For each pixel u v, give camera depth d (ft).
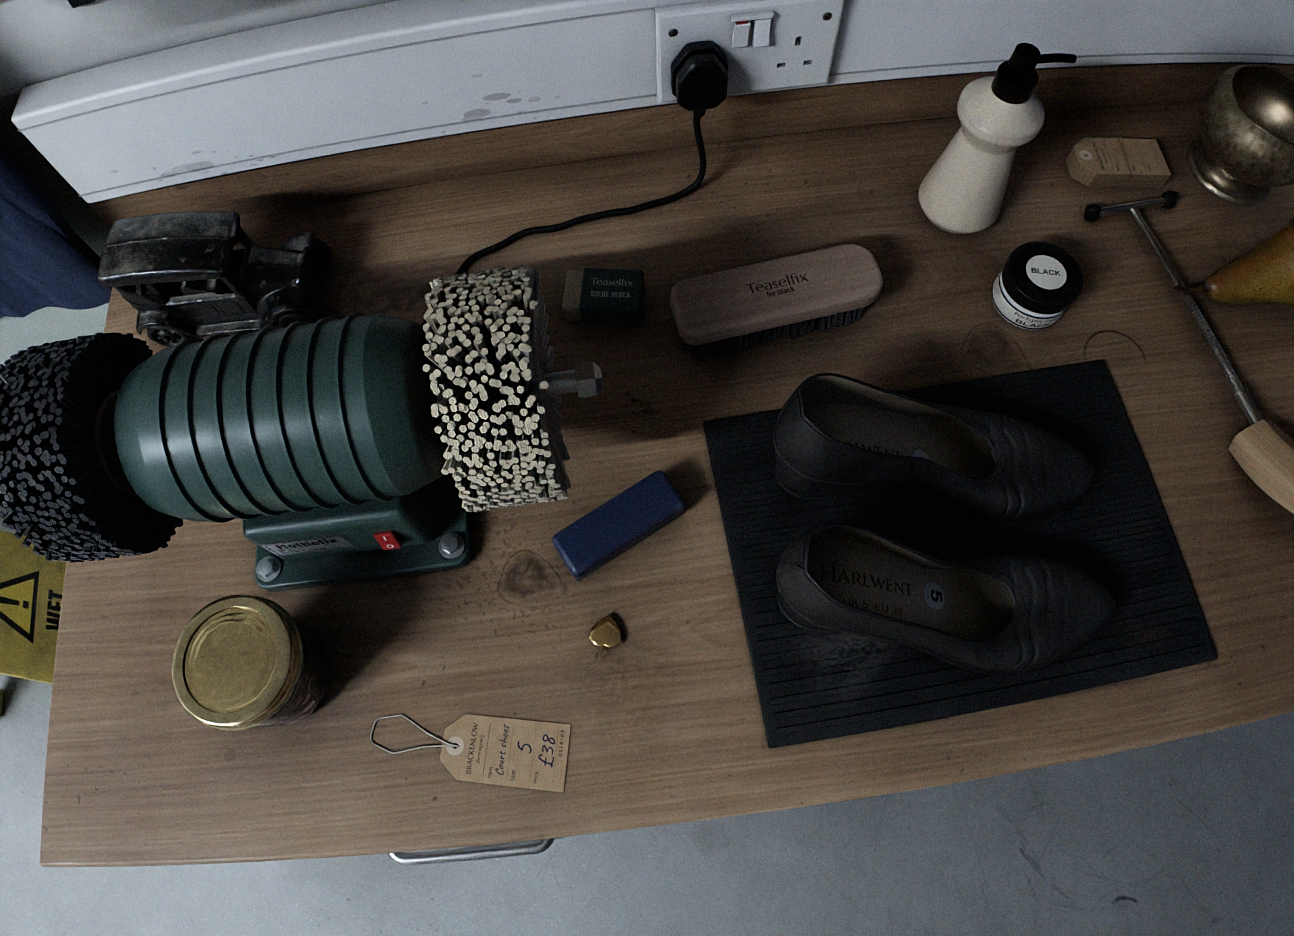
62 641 1.904
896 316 2.093
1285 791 4.071
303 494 1.497
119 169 2.047
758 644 1.777
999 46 2.006
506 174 2.378
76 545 1.472
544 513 1.948
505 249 2.269
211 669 1.575
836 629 1.579
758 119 2.292
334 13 1.843
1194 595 1.738
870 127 2.356
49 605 4.316
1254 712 1.636
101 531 1.455
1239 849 3.984
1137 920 3.910
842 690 1.721
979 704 1.690
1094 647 1.715
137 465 1.431
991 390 1.977
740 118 2.281
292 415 1.405
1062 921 3.953
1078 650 1.716
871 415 1.784
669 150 2.370
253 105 1.930
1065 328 2.046
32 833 4.485
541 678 1.794
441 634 1.849
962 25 1.934
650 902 4.171
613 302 2.075
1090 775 4.233
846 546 1.641
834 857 4.190
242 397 1.400
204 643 1.598
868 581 1.621
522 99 2.037
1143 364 1.990
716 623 1.814
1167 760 4.219
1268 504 1.818
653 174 2.338
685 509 1.926
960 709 1.690
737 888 4.167
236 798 1.732
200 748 1.781
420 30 1.802
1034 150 2.286
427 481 1.562
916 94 2.249
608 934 4.121
